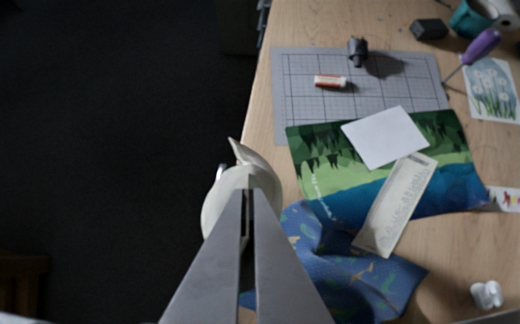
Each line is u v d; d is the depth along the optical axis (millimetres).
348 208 530
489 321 51
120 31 1673
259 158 393
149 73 1595
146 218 1403
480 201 527
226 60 1615
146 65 1608
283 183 547
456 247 517
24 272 1138
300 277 96
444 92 595
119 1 1741
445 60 619
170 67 1604
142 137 1503
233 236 119
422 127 573
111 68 1606
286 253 109
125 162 1470
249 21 1334
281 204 349
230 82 1580
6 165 1462
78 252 1355
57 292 1299
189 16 1697
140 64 1610
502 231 523
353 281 467
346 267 508
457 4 670
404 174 551
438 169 554
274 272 98
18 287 1150
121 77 1590
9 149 1485
